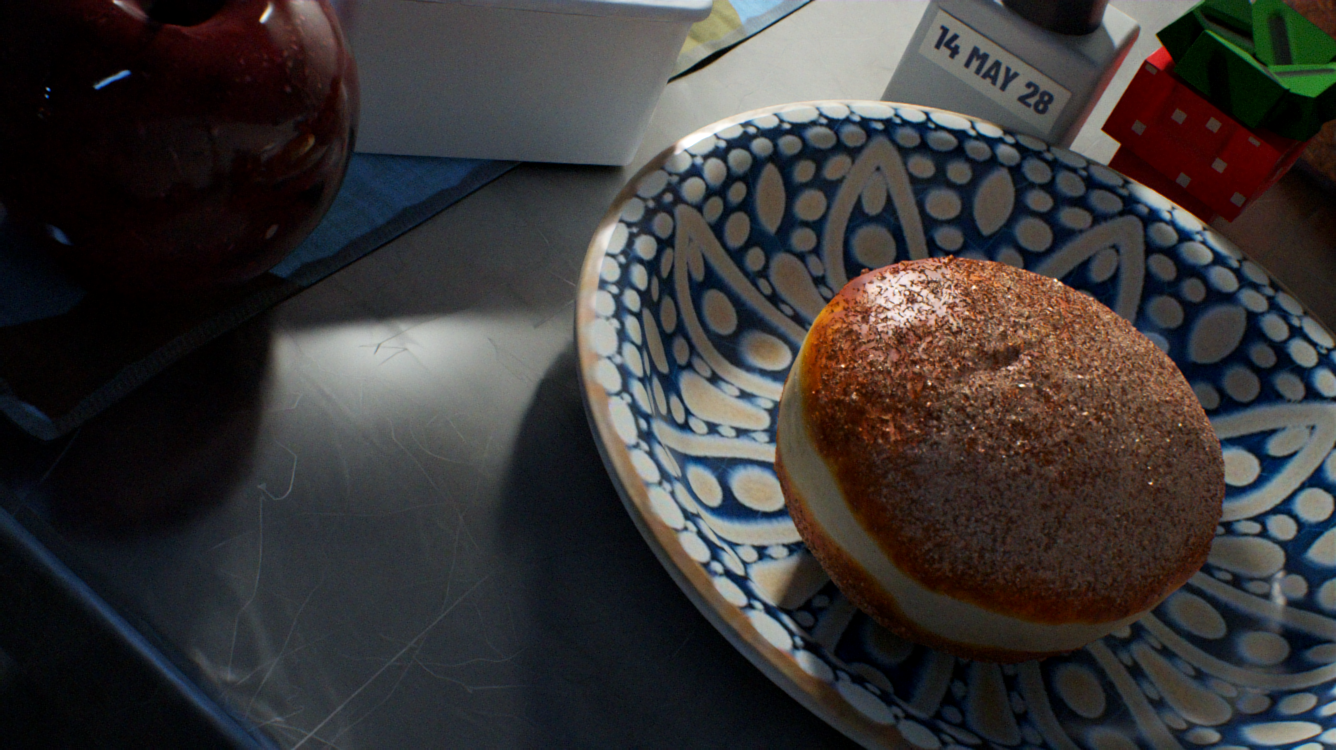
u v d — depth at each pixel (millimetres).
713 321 435
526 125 452
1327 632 420
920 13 563
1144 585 363
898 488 354
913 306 378
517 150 457
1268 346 465
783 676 346
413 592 370
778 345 441
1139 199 480
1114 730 394
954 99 509
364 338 410
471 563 379
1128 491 362
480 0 416
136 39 346
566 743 358
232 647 350
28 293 389
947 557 351
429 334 416
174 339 392
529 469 400
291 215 367
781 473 383
